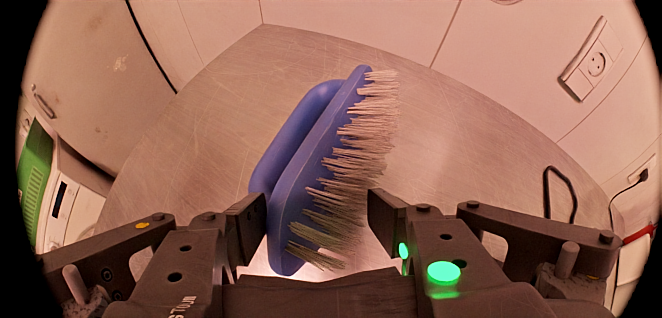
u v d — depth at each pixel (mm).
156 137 151
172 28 361
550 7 88
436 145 175
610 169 125
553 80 148
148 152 141
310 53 234
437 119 193
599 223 119
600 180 160
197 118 168
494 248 123
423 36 213
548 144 200
